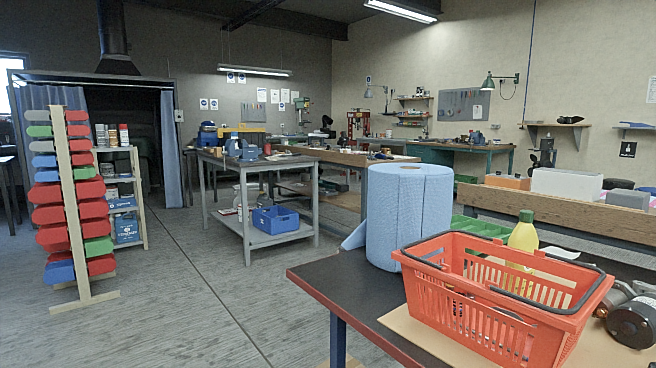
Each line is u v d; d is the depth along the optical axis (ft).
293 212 10.614
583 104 13.570
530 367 1.801
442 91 18.779
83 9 16.777
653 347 2.098
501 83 16.154
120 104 18.225
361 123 24.598
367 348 5.965
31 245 10.671
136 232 10.258
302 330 6.474
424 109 19.972
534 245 2.620
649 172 12.148
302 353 5.829
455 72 18.056
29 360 5.535
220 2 18.931
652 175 12.089
